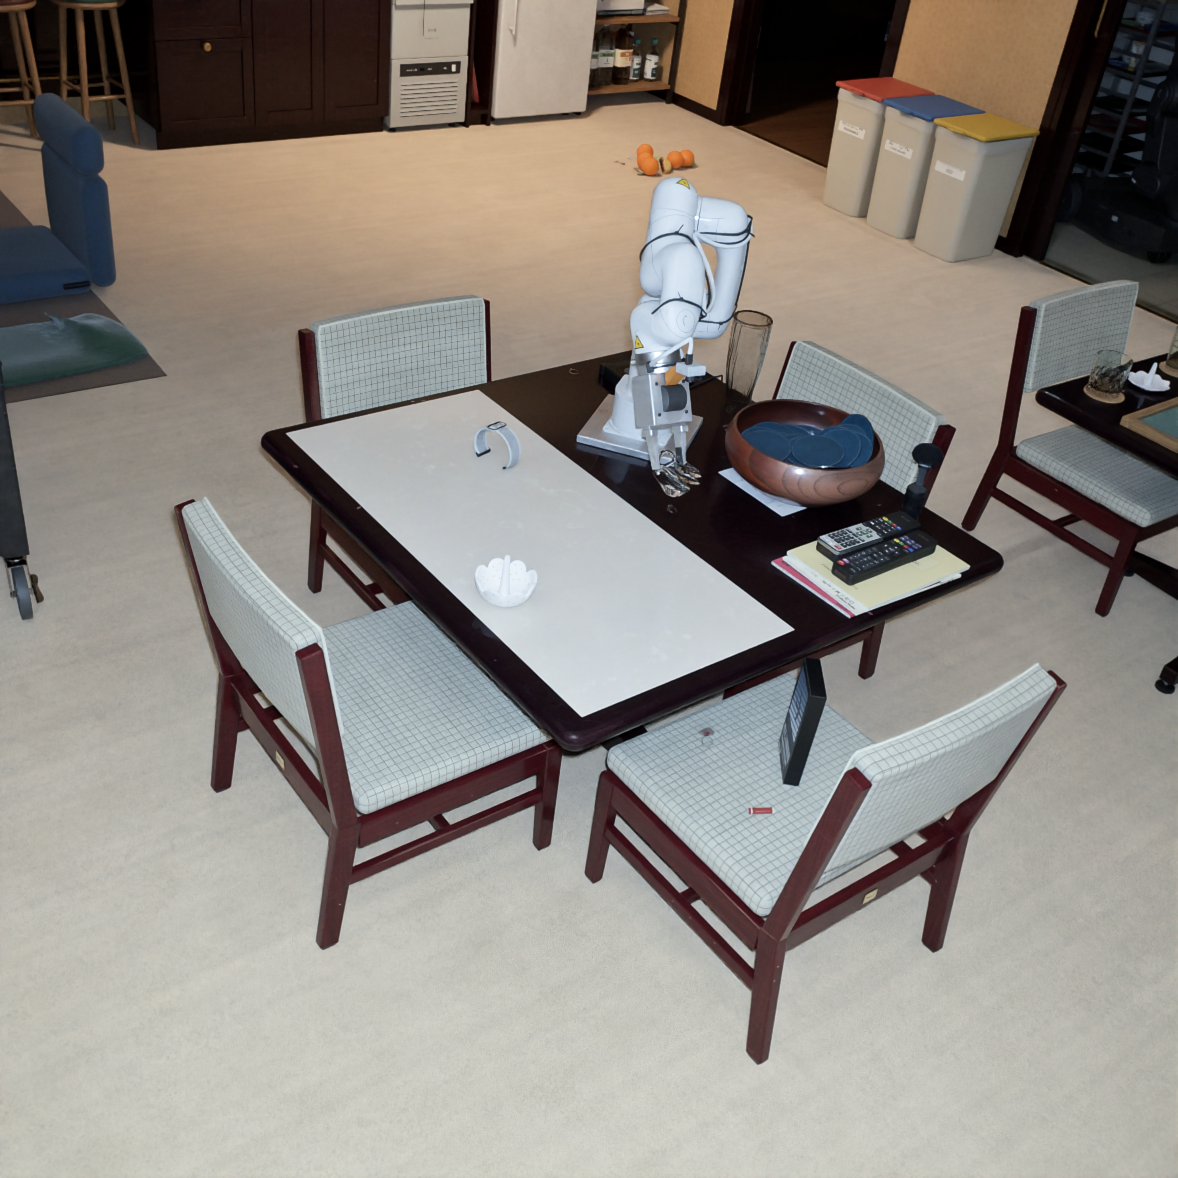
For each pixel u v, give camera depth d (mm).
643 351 2177
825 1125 2010
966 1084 2099
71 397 3645
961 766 1868
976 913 2407
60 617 2835
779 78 7760
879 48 8604
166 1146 1869
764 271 5053
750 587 2175
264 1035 2035
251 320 4187
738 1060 2090
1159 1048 2199
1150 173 5638
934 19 5542
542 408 2631
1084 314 3342
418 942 2216
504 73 6150
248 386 3812
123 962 2119
